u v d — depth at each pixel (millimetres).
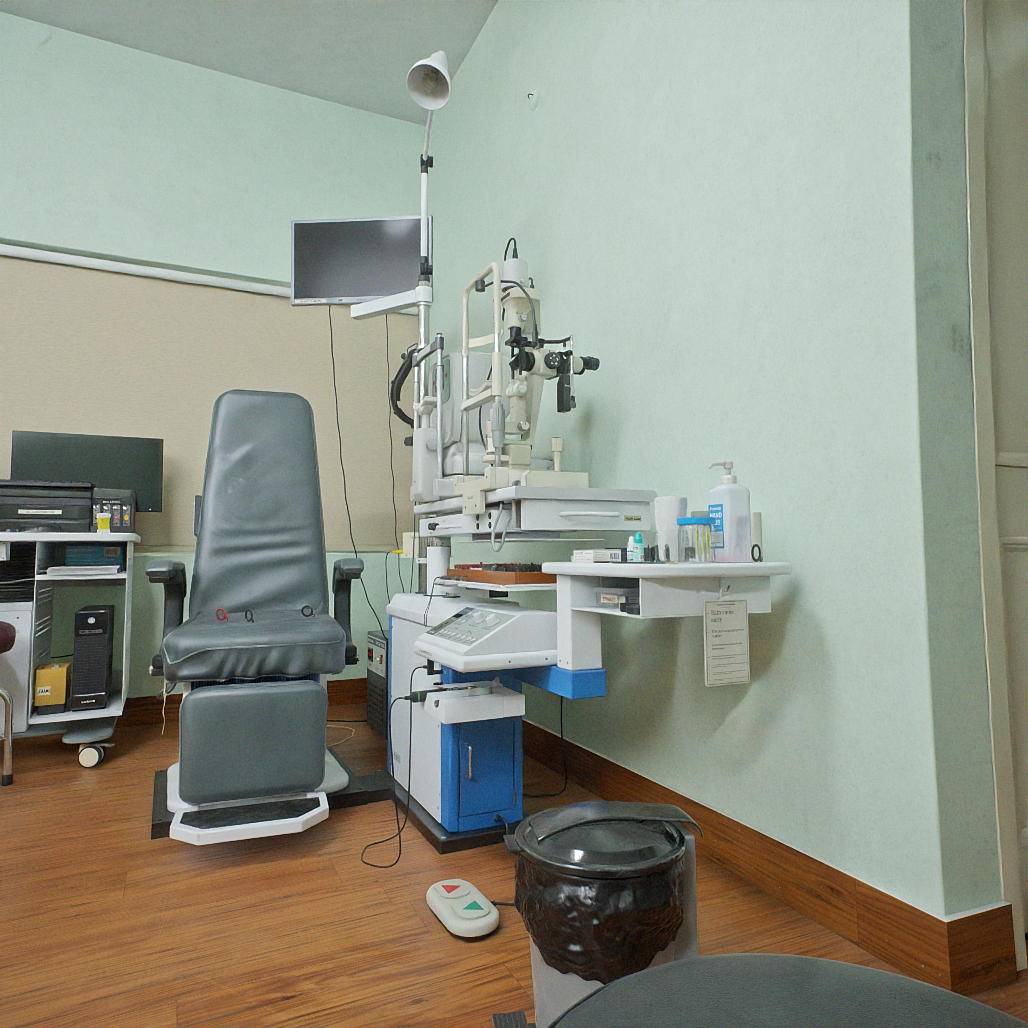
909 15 1386
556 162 2626
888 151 1410
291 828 1805
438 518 2173
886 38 1424
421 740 2088
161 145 3462
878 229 1423
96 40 3380
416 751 2127
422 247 2503
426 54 3459
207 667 1980
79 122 3329
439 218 3781
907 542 1351
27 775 2564
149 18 3253
